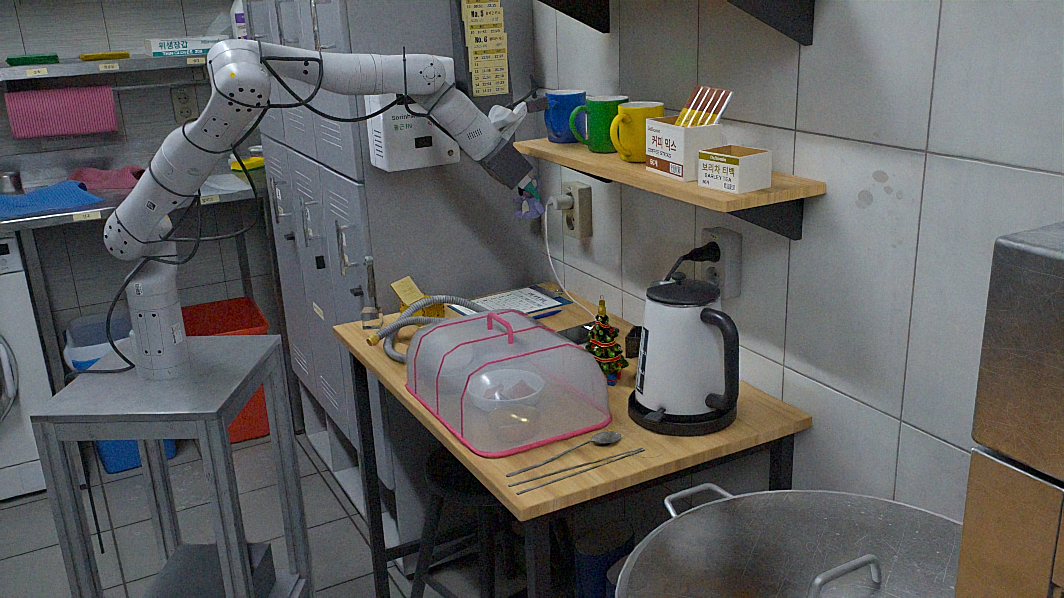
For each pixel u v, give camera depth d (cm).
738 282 168.8
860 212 141.5
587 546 197.6
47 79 314.4
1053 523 54.6
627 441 152.4
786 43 148.3
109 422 173.2
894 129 133.2
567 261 224.3
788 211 150.2
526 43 217.2
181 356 187.3
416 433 231.3
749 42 155.6
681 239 182.5
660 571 120.8
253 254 362.0
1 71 285.3
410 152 199.9
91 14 315.3
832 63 140.8
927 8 124.8
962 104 122.9
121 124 328.4
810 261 152.7
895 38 130.1
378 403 225.7
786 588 115.6
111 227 175.6
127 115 328.5
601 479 141.4
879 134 135.6
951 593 113.9
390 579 245.0
